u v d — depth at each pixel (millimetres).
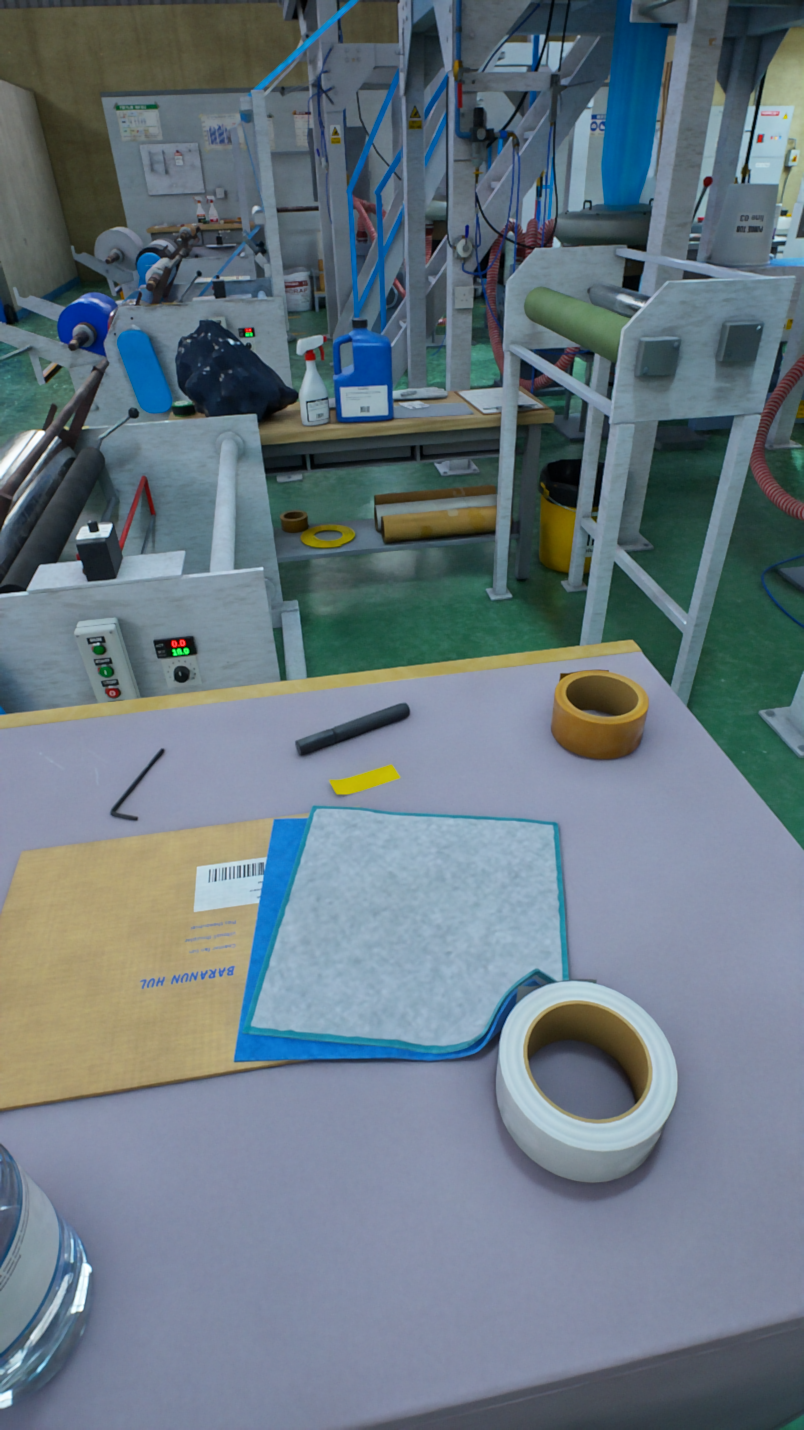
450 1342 381
